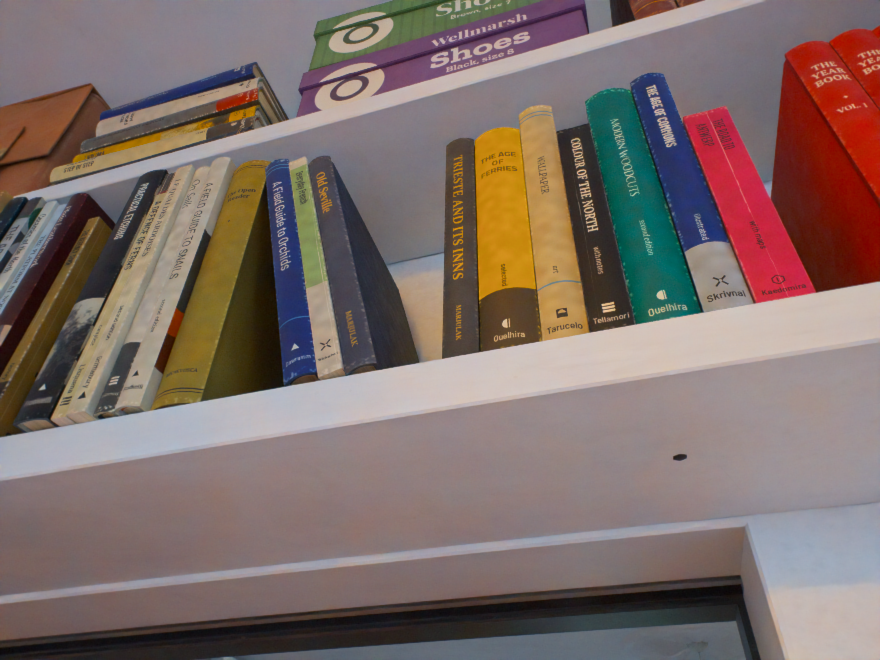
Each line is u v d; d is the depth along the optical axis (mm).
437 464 394
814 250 478
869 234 382
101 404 425
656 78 486
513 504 434
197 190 566
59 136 785
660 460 386
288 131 595
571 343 349
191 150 629
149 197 573
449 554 488
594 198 423
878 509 421
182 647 689
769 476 398
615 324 355
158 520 462
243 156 612
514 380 345
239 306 481
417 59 636
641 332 340
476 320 392
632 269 383
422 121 581
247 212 531
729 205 385
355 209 576
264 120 693
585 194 429
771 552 423
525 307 385
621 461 388
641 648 3038
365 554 504
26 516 459
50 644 725
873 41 440
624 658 3243
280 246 479
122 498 436
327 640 663
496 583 531
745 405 341
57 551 507
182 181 574
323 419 368
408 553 497
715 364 316
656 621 598
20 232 592
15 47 904
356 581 533
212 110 691
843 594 397
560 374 339
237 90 708
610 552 478
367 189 639
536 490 418
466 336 383
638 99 480
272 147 604
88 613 605
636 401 340
